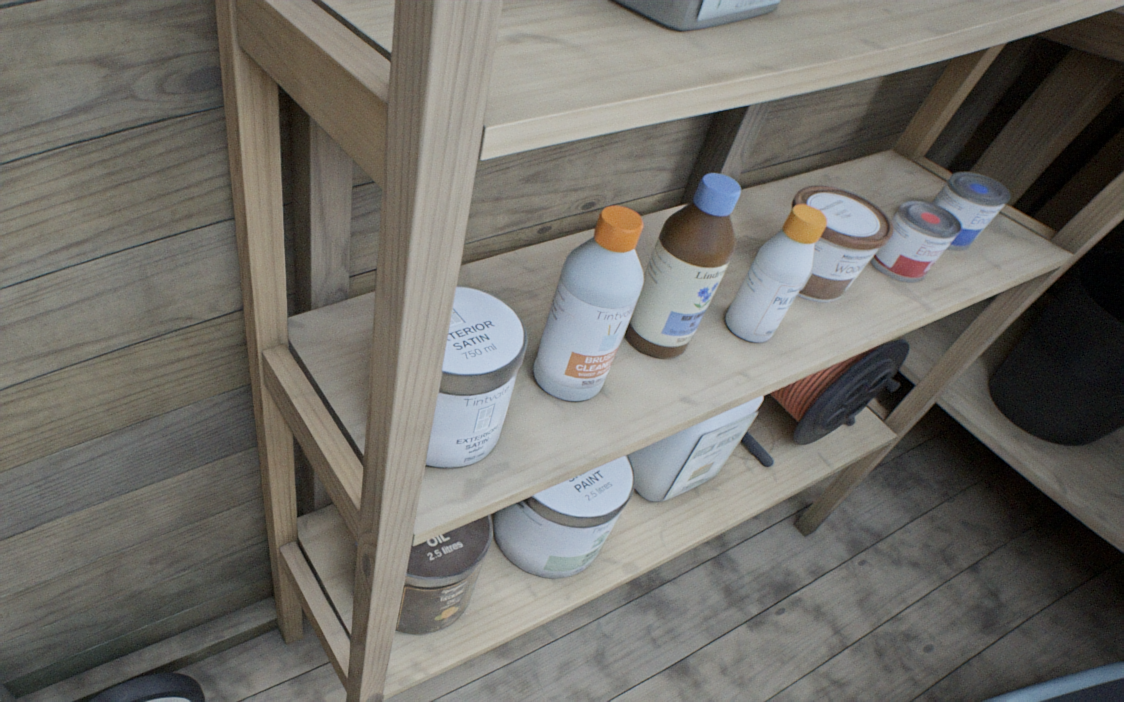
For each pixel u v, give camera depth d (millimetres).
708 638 1357
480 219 868
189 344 823
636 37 413
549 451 691
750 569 1443
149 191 658
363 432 702
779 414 1234
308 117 623
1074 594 1405
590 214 944
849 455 1183
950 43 441
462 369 581
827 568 1443
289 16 421
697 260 658
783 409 1241
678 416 718
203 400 902
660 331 733
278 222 650
